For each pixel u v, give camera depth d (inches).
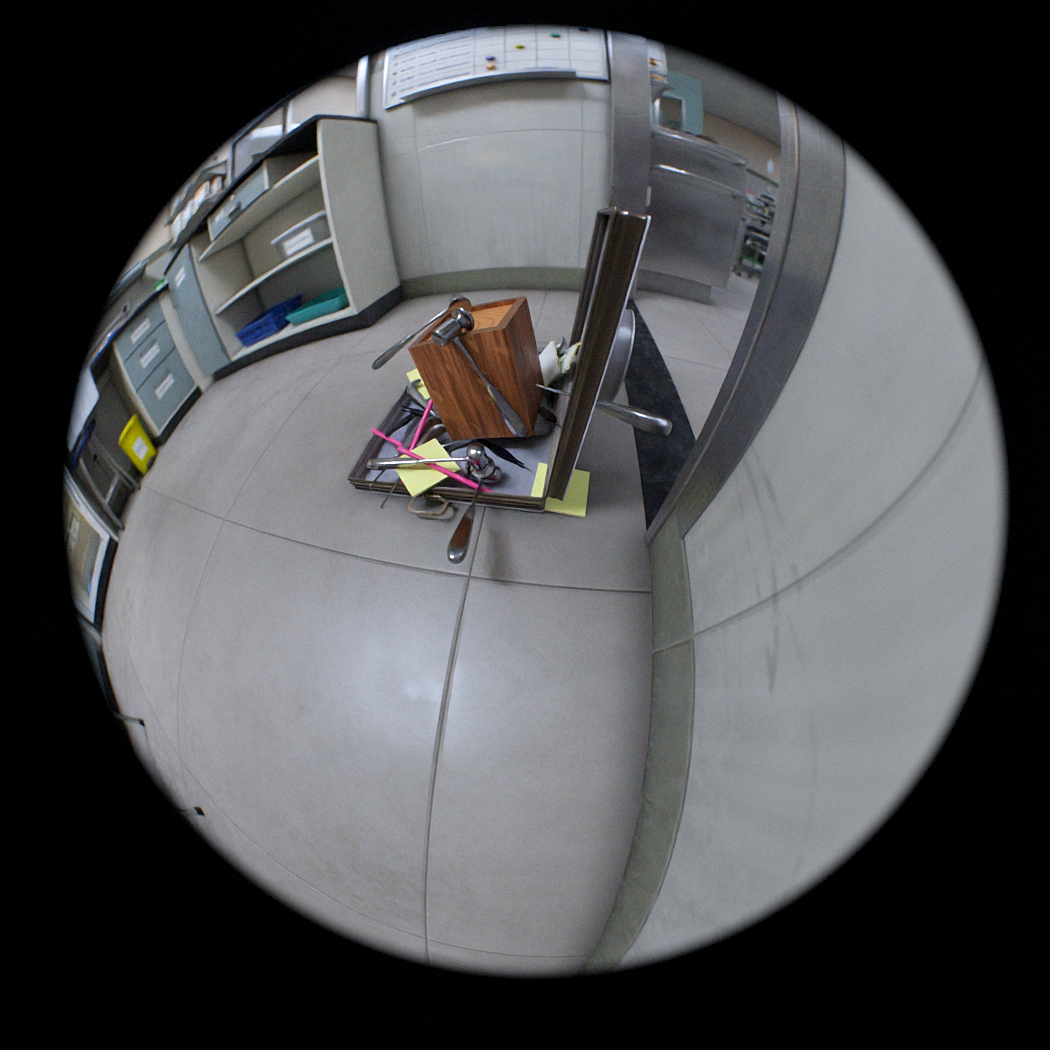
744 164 14.08
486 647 11.69
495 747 9.17
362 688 10.20
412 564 13.89
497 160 20.86
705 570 8.04
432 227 29.95
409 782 7.84
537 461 17.29
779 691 3.59
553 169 21.99
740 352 5.95
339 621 11.96
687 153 17.41
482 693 10.53
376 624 12.05
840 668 2.30
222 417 25.41
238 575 12.75
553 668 11.16
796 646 3.57
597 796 7.72
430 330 13.66
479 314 14.42
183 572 12.02
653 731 8.83
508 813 7.31
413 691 10.39
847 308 2.13
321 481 17.16
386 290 34.86
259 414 23.63
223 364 32.26
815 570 3.55
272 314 29.28
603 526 15.04
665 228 31.02
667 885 2.41
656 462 17.46
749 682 4.64
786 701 3.27
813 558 3.65
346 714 9.33
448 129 15.15
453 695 10.42
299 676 9.98
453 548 10.63
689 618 8.55
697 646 7.57
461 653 11.51
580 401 9.50
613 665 11.13
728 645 5.95
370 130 11.07
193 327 22.10
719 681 5.85
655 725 8.85
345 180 15.30
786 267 3.28
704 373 24.46
